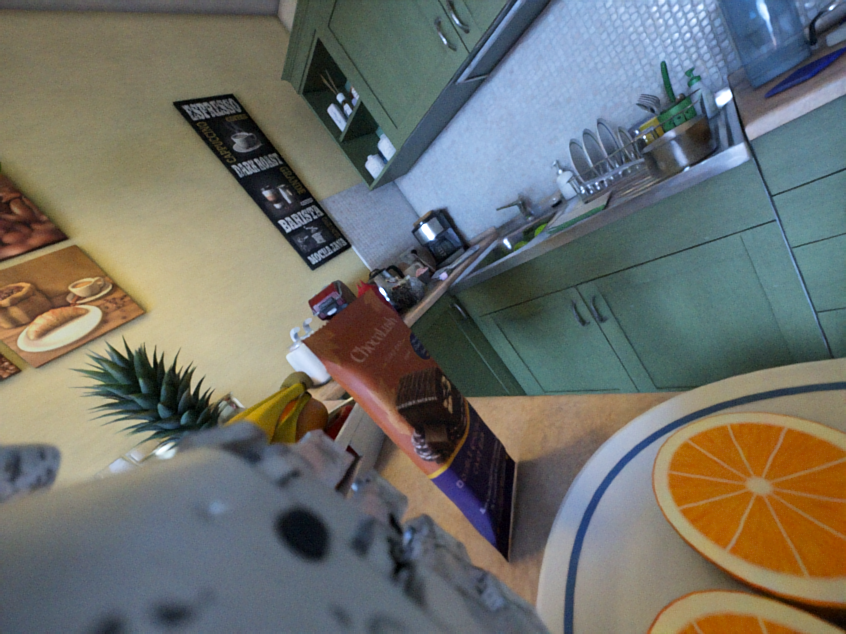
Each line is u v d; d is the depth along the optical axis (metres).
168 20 1.363
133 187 1.151
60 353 0.936
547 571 0.157
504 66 1.252
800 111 0.545
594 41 1.061
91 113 1.127
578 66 1.123
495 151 1.477
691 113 0.793
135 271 1.099
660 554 0.147
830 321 0.710
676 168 0.731
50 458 0.055
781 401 0.160
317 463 0.059
